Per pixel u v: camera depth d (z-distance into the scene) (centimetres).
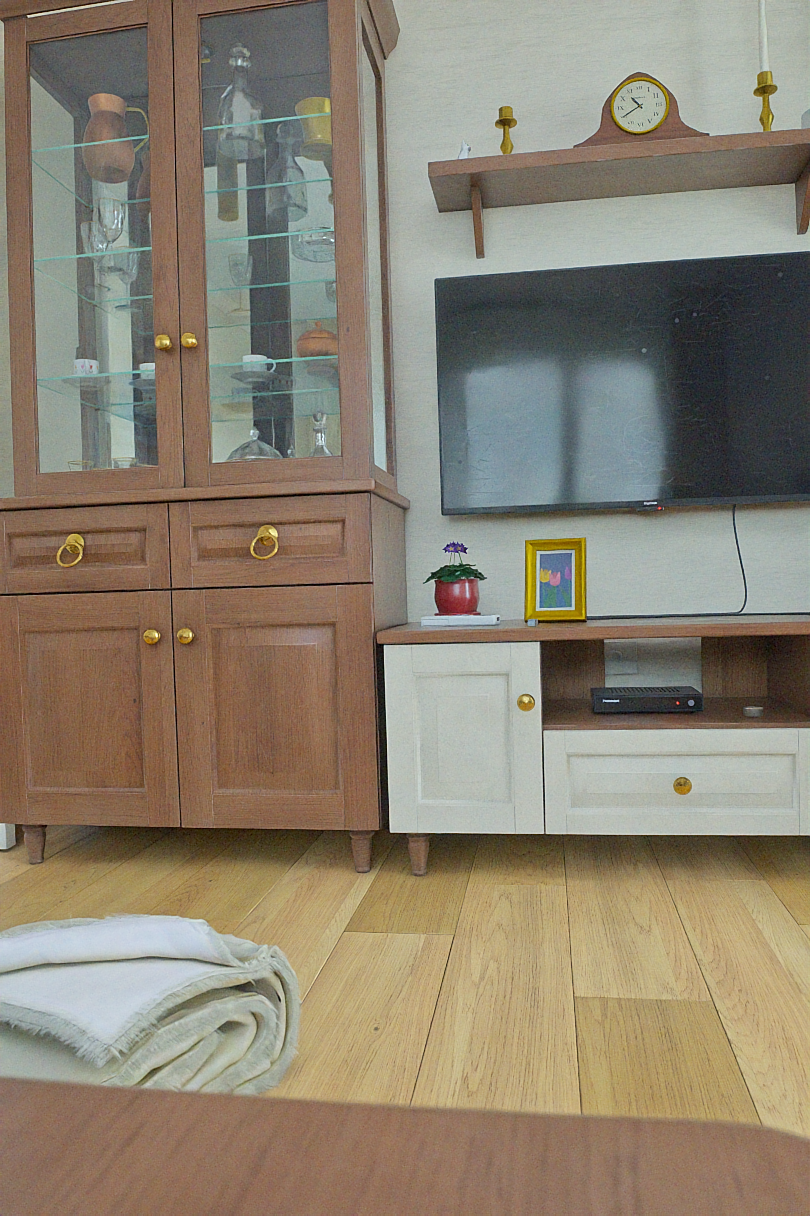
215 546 178.6
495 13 211.0
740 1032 111.2
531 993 124.6
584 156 189.6
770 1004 118.3
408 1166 18.9
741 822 163.2
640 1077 102.0
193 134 185.7
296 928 151.7
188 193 186.3
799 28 200.5
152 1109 21.3
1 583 186.0
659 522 209.1
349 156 180.8
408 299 216.4
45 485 193.3
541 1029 114.2
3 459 234.2
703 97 204.3
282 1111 21.1
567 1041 110.9
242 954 102.5
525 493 204.5
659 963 132.8
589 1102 97.3
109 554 182.3
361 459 182.4
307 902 164.4
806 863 176.4
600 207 208.8
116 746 183.2
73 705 184.4
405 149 215.4
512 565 214.6
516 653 168.6
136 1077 85.5
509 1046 110.2
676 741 164.6
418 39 214.0
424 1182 18.4
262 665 177.9
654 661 210.3
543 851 191.4
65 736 184.9
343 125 180.8
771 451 195.9
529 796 169.0
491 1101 98.3
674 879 170.3
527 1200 17.7
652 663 210.3
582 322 201.3
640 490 200.5
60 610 184.1
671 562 208.9
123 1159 19.4
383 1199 17.9
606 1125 20.1
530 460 204.1
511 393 204.2
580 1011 118.7
